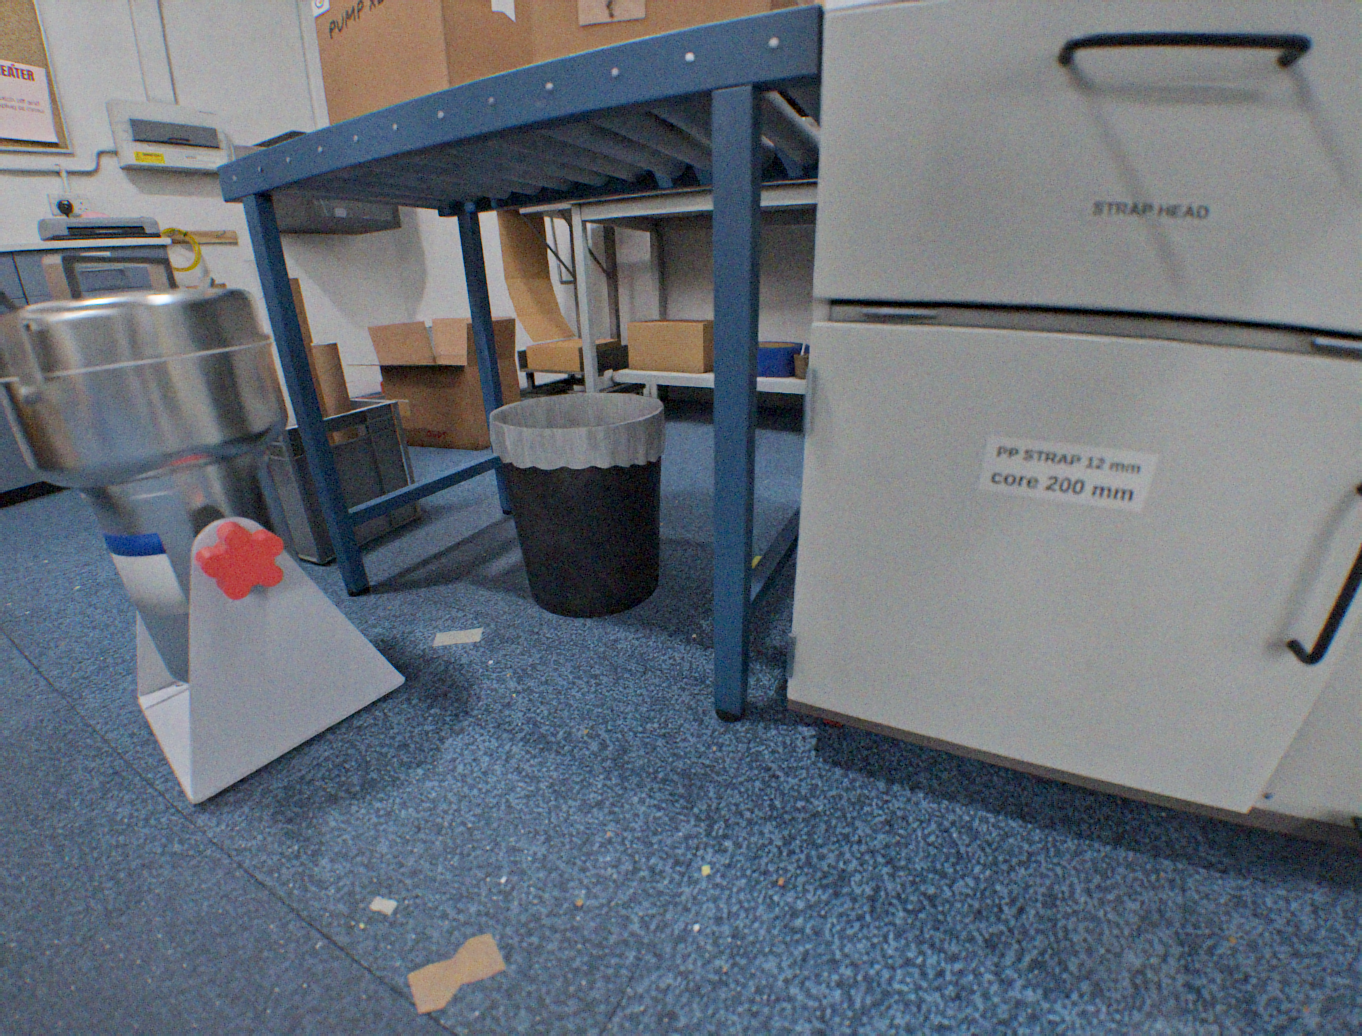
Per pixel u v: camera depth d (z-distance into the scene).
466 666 0.864
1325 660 0.386
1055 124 0.345
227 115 2.316
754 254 0.517
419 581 1.120
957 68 0.356
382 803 0.623
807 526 0.546
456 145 0.613
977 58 0.349
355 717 0.755
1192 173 0.321
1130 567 0.432
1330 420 0.334
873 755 0.686
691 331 2.195
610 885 0.536
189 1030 0.391
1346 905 0.446
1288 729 0.416
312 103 2.643
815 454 0.515
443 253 3.153
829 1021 0.419
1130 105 0.322
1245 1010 0.384
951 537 0.489
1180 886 0.496
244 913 0.491
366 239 3.111
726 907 0.513
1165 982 0.417
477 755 0.695
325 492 0.975
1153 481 0.402
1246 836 0.536
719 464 0.608
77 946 0.440
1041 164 0.358
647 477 0.938
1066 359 0.399
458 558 1.215
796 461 1.840
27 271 1.517
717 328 0.550
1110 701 0.479
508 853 0.568
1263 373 0.344
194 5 2.063
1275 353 0.337
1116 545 0.431
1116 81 0.320
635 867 0.554
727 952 0.474
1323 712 0.411
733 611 0.677
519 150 0.773
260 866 0.540
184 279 2.319
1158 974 0.424
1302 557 0.371
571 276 2.627
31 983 0.404
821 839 0.579
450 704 0.783
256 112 2.426
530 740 0.720
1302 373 0.333
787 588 1.076
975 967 0.450
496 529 1.359
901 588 0.528
